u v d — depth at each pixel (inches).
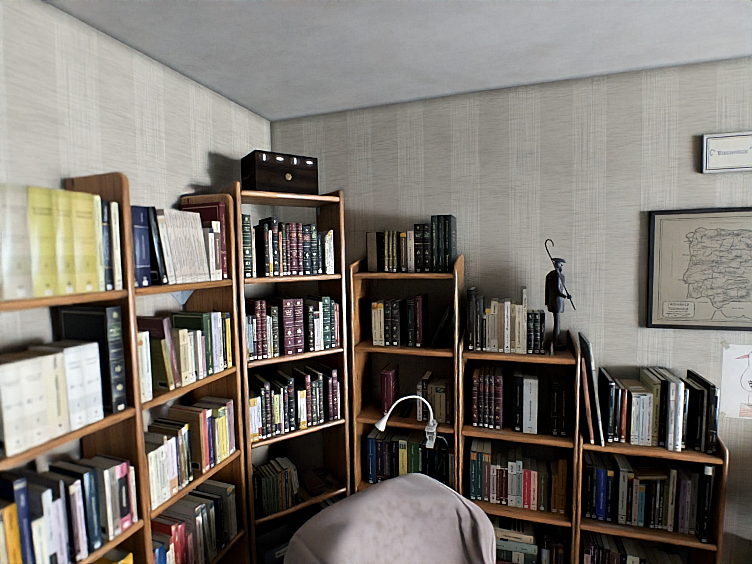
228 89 69.21
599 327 68.36
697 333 63.70
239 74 63.59
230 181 74.41
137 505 45.14
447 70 63.68
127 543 46.16
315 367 86.85
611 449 59.70
